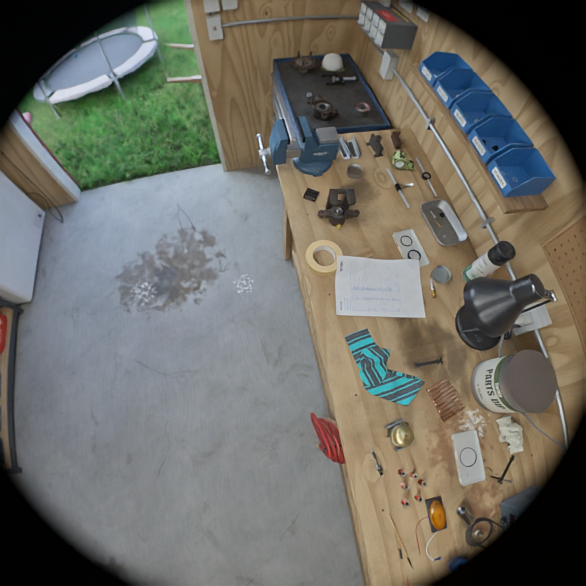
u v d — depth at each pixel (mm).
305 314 1735
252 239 2055
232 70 1527
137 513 1450
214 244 2043
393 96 1295
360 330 897
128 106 2532
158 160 2247
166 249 2032
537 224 719
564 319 676
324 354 875
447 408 811
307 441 1594
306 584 1321
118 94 2594
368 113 1315
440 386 831
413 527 702
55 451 1555
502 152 672
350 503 1302
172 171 2294
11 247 1715
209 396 1683
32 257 1922
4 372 1622
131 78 2720
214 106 1725
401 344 884
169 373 1730
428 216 1049
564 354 685
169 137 2357
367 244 1009
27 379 1706
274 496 1493
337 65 1445
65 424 1614
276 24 1320
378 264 979
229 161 2185
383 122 1311
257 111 1820
